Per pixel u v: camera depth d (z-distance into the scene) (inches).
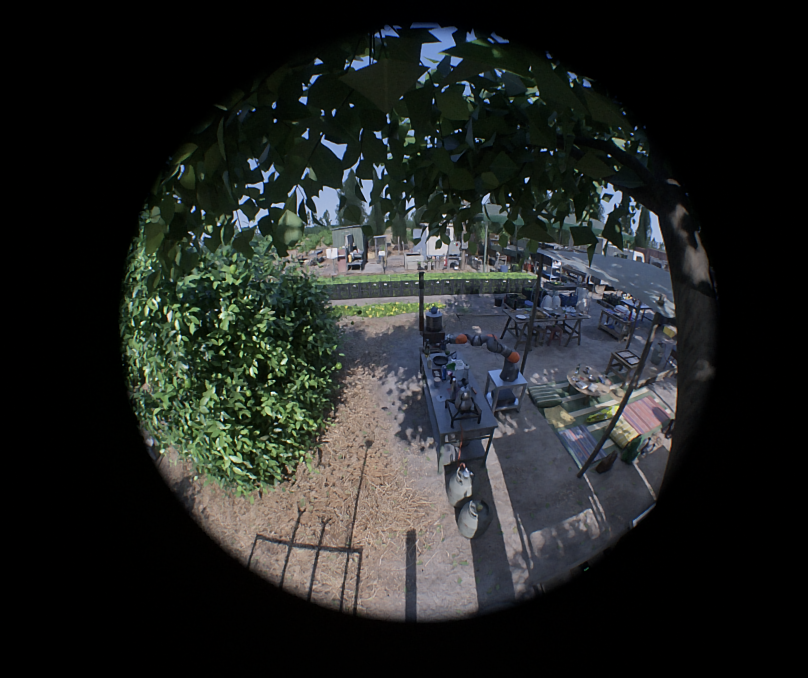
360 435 120.21
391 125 29.31
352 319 265.98
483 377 167.17
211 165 17.07
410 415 134.94
